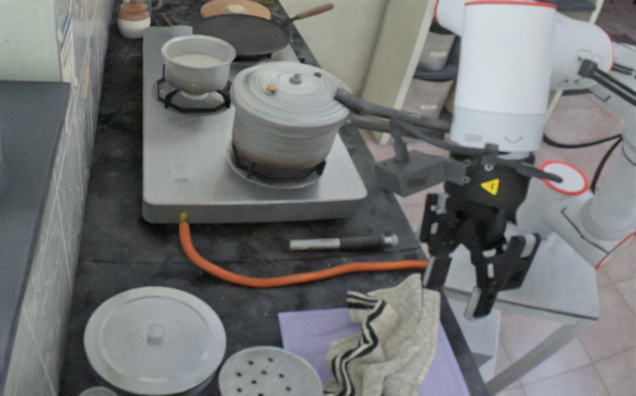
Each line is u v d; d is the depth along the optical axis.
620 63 0.544
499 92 0.335
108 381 0.524
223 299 0.701
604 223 0.613
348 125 0.805
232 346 0.616
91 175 0.999
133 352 0.562
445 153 2.046
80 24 0.836
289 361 0.368
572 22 0.370
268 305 0.682
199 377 0.523
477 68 0.355
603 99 0.568
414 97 2.075
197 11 1.777
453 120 0.378
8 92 0.594
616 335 0.978
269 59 1.282
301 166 0.818
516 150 0.322
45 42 0.594
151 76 1.221
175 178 0.878
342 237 0.781
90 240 0.833
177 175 0.886
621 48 0.558
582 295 0.671
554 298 0.686
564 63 0.338
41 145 0.499
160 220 0.841
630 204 0.559
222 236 0.832
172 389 0.508
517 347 1.071
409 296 0.630
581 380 0.877
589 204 0.673
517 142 0.322
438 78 1.946
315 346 0.598
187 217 0.821
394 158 0.374
